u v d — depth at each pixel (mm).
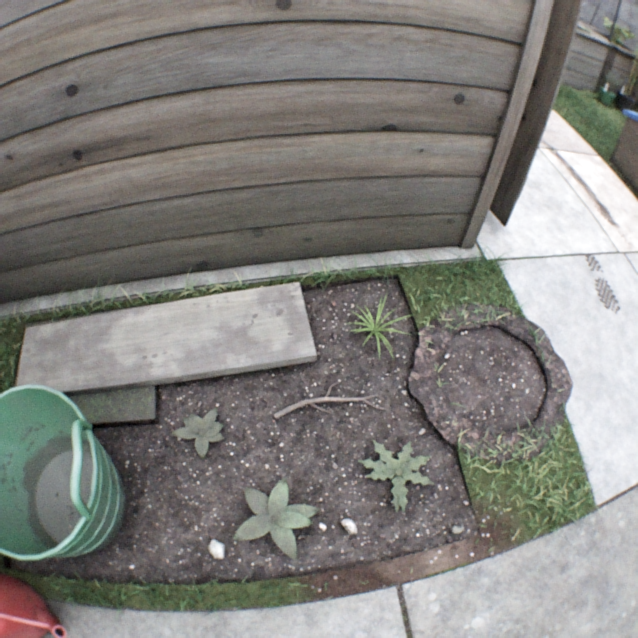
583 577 618
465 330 989
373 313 1016
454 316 991
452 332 968
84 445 776
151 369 856
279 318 940
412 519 736
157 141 718
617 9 1581
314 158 825
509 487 756
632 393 873
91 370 846
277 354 888
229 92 672
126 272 984
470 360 939
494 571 652
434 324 978
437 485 775
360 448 837
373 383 924
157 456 801
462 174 912
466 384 905
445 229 1059
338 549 705
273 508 727
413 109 755
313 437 856
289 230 981
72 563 642
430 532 717
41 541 612
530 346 958
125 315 933
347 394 908
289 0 538
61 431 733
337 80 689
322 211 948
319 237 1015
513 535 694
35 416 679
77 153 686
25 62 491
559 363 922
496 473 772
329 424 872
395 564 671
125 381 836
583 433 816
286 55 627
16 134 606
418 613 612
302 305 962
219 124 720
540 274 1094
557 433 813
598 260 1150
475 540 694
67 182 732
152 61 581
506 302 1019
